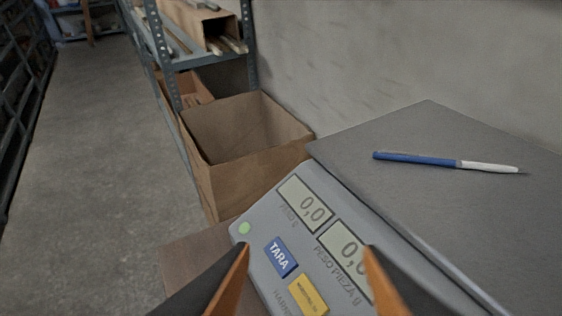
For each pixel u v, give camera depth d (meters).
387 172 0.320
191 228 1.586
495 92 0.497
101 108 2.837
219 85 2.170
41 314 1.266
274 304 0.287
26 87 2.772
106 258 1.471
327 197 0.328
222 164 0.975
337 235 0.296
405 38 0.621
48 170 2.094
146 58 2.479
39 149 2.324
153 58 2.505
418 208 0.277
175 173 1.970
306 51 0.980
